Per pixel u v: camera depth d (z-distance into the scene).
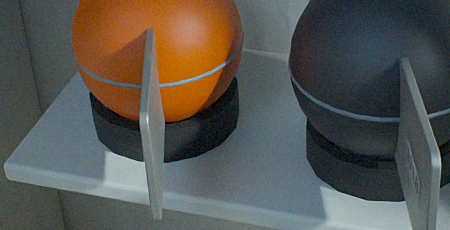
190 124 0.514
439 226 0.473
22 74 0.660
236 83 0.541
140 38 0.480
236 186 0.504
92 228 0.751
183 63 0.485
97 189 0.516
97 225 0.747
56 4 0.637
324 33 0.456
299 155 0.521
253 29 0.600
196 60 0.488
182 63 0.485
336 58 0.450
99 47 0.489
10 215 0.672
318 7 0.466
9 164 0.529
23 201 0.687
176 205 0.505
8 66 0.641
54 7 0.639
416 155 0.412
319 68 0.457
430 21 0.444
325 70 0.454
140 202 0.512
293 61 0.477
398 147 0.457
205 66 0.492
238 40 0.510
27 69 0.665
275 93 0.567
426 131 0.394
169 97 0.494
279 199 0.494
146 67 0.451
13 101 0.654
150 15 0.480
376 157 0.478
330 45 0.452
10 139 0.657
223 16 0.497
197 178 0.510
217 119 0.521
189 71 0.488
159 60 0.482
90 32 0.492
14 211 0.677
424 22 0.444
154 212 0.448
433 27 0.444
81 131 0.548
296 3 0.580
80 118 0.557
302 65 0.467
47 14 0.644
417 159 0.410
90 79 0.503
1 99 0.639
